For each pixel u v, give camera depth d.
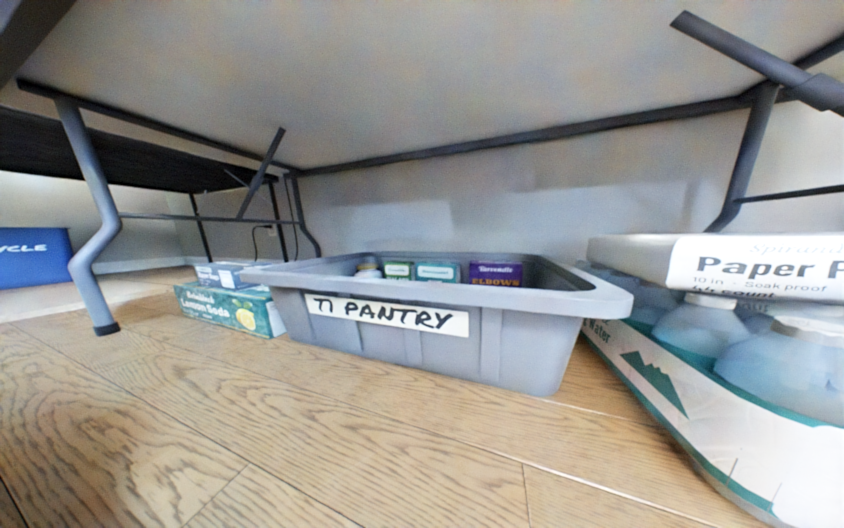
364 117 0.498
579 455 0.188
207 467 0.184
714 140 0.529
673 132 0.550
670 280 0.198
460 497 0.160
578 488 0.164
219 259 1.417
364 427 0.220
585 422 0.220
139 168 0.834
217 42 0.299
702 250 0.181
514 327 0.229
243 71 0.352
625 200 0.617
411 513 0.151
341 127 0.543
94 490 0.169
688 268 0.188
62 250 0.987
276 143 0.537
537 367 0.236
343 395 0.264
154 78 0.364
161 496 0.164
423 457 0.189
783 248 0.157
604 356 0.301
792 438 0.126
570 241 0.690
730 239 0.174
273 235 1.178
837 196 0.484
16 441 0.212
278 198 1.104
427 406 0.245
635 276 0.253
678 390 0.186
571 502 0.156
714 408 0.157
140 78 0.363
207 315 0.486
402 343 0.296
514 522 0.146
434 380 0.287
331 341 0.353
